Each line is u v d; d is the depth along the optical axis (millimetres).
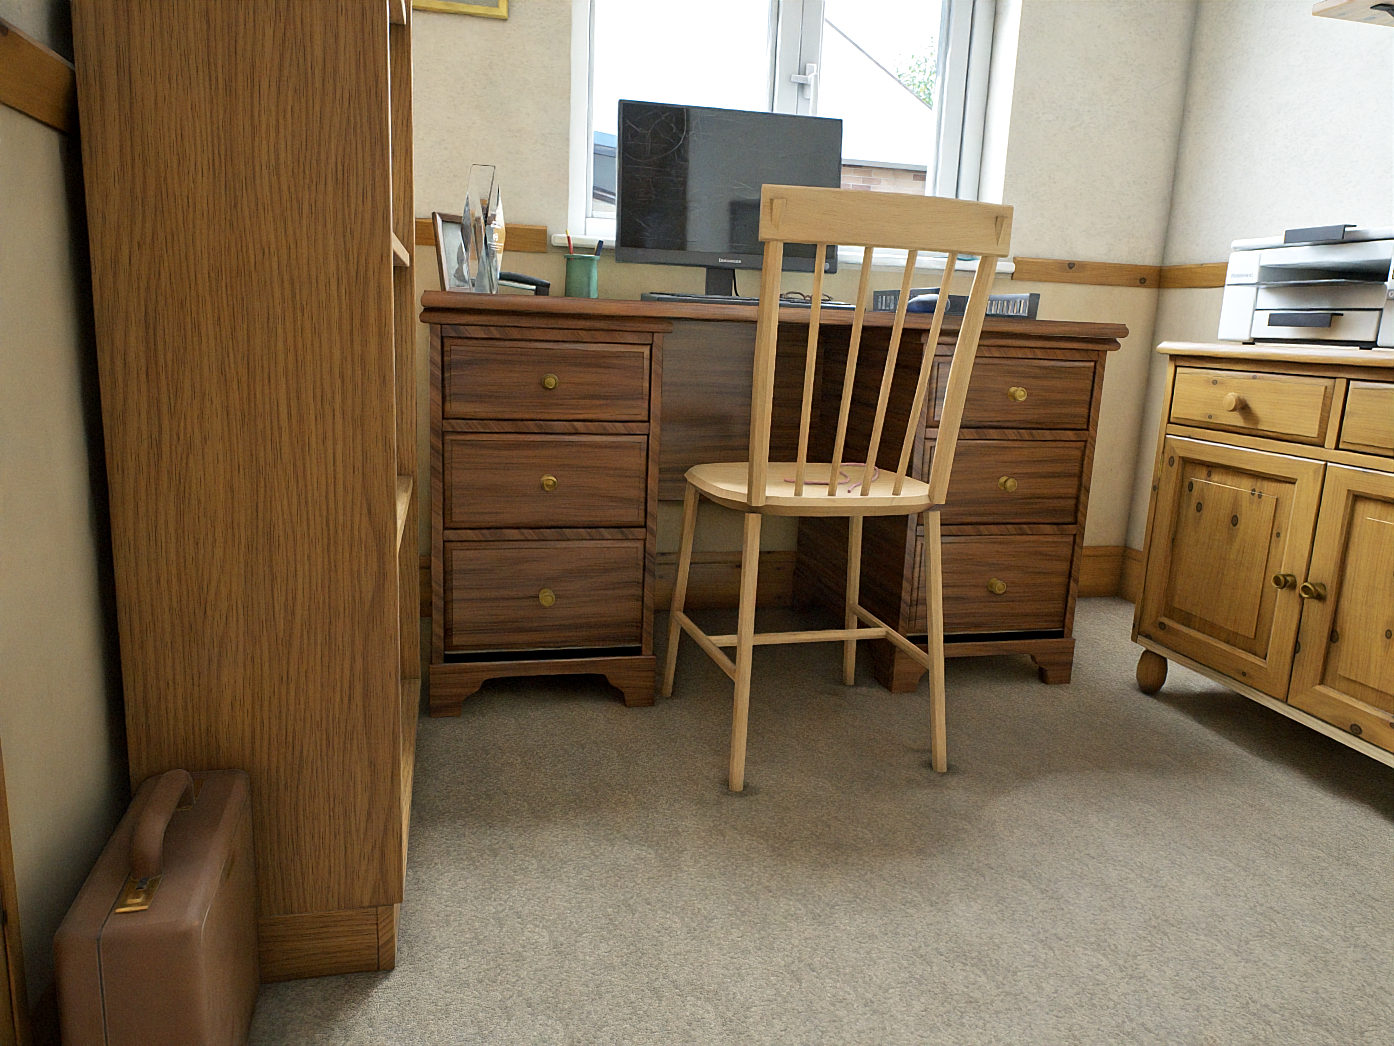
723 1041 1001
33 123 811
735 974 1105
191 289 903
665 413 2278
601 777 1564
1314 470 1617
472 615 1746
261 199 902
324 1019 1007
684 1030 1014
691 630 1760
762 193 1348
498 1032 1000
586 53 2305
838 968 1123
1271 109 2290
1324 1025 1063
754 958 1134
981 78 2544
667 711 1839
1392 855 1428
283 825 1025
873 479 1730
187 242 895
